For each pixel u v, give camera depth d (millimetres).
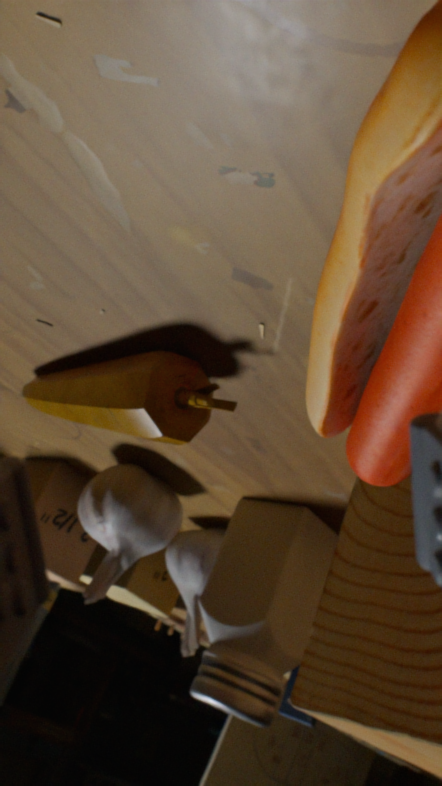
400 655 182
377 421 150
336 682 196
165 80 139
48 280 233
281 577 310
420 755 189
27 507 65
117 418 237
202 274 193
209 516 414
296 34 119
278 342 208
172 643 2482
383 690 180
